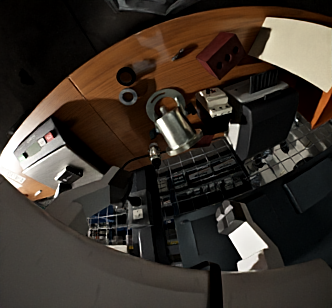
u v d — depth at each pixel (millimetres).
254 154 268
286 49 113
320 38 53
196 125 335
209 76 236
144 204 360
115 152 385
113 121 296
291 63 112
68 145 263
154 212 386
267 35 137
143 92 251
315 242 134
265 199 252
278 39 120
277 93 171
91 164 330
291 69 115
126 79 223
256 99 194
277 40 122
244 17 134
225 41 145
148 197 388
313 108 208
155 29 159
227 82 249
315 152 466
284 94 167
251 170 1394
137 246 332
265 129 209
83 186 52
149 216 339
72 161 299
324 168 195
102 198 59
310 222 169
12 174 388
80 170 327
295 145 644
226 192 2042
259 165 1064
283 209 229
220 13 135
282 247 179
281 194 253
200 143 334
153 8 501
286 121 197
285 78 232
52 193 574
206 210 325
